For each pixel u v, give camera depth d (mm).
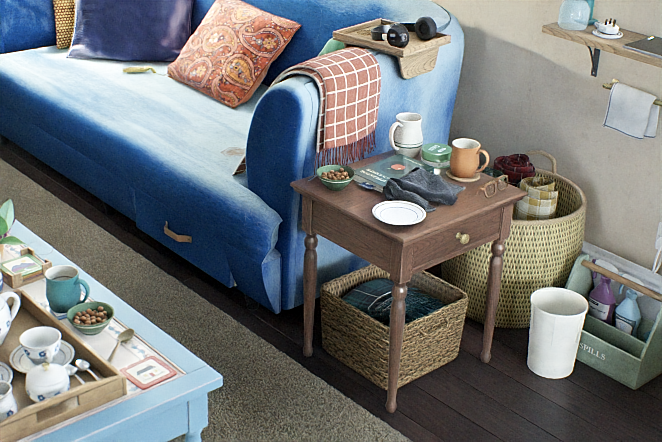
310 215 3061
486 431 2981
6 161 4563
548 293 3263
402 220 2834
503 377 3223
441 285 3289
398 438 2909
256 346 3296
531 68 3661
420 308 3170
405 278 2847
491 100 3839
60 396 2198
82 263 3739
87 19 4483
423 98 3417
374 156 3241
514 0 3637
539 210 3352
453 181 3092
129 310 2629
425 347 3159
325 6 3988
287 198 3202
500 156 3593
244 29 4112
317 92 3030
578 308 3236
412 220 2836
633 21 3306
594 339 3248
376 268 3380
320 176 2981
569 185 3555
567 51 3528
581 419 3045
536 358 3222
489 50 3783
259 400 3049
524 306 3412
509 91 3764
